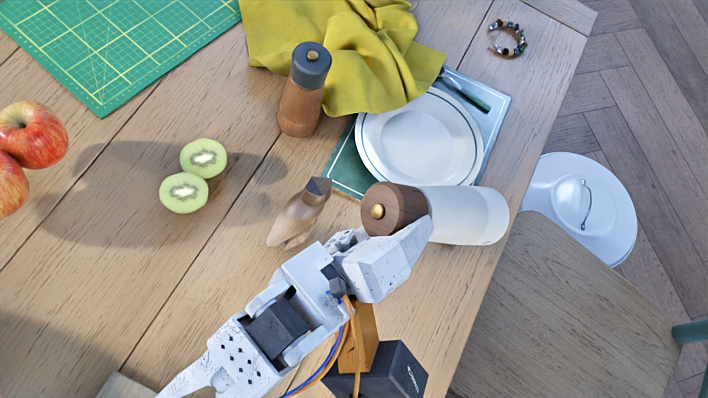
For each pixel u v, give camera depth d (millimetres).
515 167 972
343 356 470
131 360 737
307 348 424
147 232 803
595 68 2144
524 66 1062
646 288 1827
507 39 1079
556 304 1225
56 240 774
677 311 1818
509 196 948
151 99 882
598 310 1240
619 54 2197
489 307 1190
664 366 1221
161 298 773
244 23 969
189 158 820
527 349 1173
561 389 1155
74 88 860
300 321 436
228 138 884
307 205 758
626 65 2183
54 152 748
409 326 828
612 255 1457
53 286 752
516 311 1200
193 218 824
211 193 844
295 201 762
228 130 889
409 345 818
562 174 1507
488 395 1120
